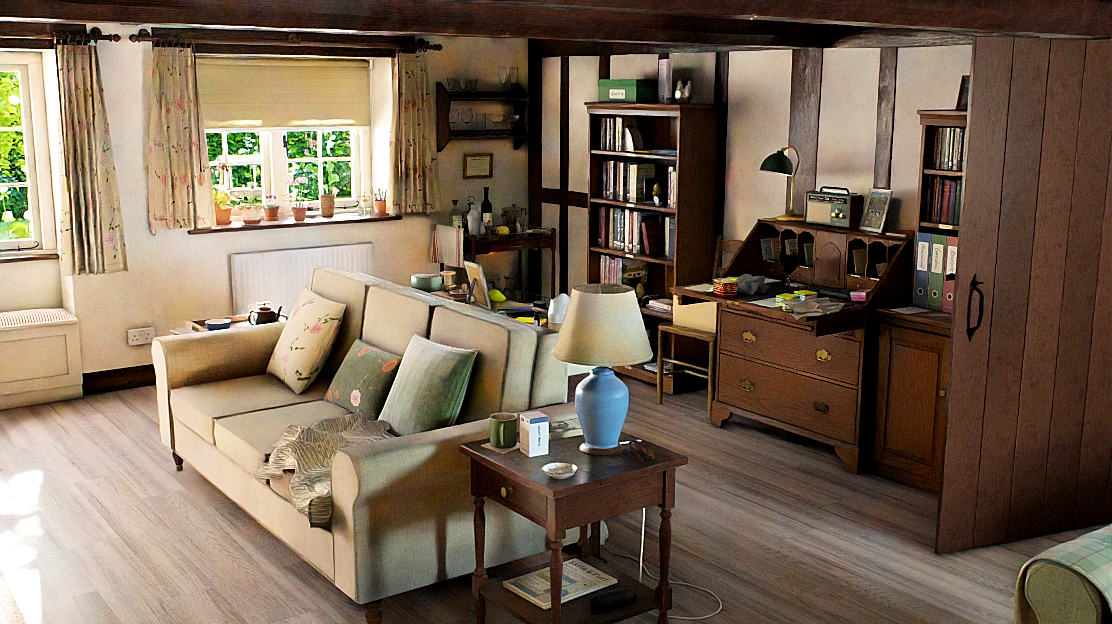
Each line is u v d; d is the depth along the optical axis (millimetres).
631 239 6674
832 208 5487
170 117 6297
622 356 3269
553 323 4323
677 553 4241
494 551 3774
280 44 6594
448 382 3963
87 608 3765
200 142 6427
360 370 4451
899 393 4941
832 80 5646
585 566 3695
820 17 3372
